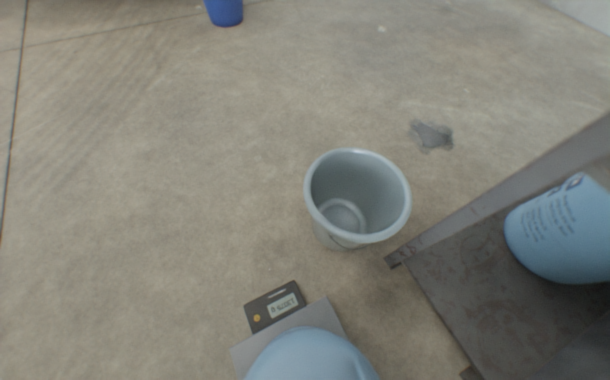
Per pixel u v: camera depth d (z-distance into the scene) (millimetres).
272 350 375
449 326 617
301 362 343
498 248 723
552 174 293
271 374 339
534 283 675
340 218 859
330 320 658
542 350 596
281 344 379
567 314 638
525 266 698
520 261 678
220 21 1434
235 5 1383
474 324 620
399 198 643
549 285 674
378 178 718
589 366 509
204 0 1359
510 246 691
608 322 606
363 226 850
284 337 402
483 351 592
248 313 676
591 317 636
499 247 725
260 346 624
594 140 249
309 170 639
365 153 679
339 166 731
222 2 1337
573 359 550
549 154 288
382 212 738
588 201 509
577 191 539
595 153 252
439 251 713
